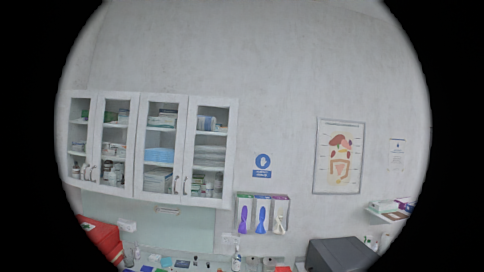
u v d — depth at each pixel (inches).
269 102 50.80
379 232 50.82
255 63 51.06
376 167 51.50
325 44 52.25
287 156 50.44
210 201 37.13
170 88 49.77
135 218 47.78
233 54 50.90
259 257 48.22
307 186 50.36
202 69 50.36
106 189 36.19
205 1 51.20
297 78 51.42
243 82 50.71
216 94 50.26
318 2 52.79
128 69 49.45
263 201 46.65
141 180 36.67
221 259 47.73
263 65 51.14
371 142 51.71
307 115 51.13
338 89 51.85
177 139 37.32
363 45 52.88
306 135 50.89
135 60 49.63
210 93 50.20
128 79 49.34
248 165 49.88
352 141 51.18
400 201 47.68
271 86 51.00
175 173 37.03
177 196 36.86
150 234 47.79
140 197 36.49
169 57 50.09
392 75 52.99
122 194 36.33
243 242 48.98
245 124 50.28
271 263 43.34
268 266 42.49
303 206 50.09
